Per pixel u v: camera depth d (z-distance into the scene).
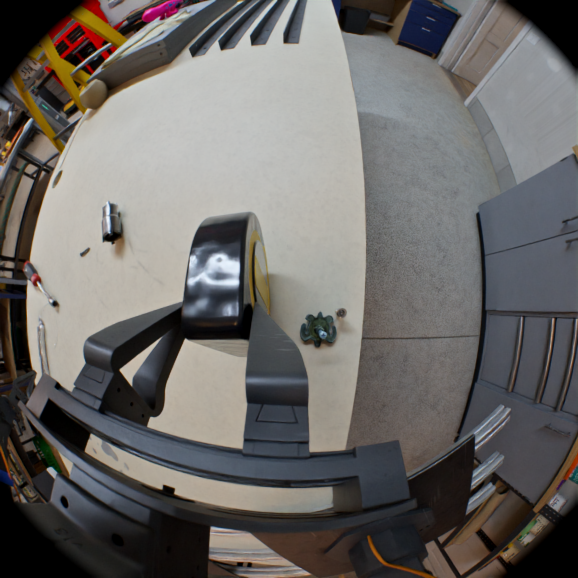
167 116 0.256
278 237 0.242
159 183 0.247
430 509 0.175
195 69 0.265
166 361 0.099
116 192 0.247
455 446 0.216
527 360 0.560
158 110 0.258
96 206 0.247
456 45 0.733
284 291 0.239
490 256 0.882
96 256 0.242
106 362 0.057
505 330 0.752
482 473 0.194
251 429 0.054
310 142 0.250
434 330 1.002
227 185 0.246
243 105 0.255
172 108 0.257
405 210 1.038
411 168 1.055
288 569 0.189
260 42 0.269
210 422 0.229
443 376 0.987
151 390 0.087
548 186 0.391
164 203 0.245
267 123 0.252
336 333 0.229
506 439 0.505
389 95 1.096
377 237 1.029
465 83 1.151
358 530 0.176
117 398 0.058
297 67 0.262
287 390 0.061
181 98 0.259
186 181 0.247
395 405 0.980
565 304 0.365
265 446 0.050
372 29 1.203
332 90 0.257
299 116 0.253
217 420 0.230
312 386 0.233
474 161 1.068
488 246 0.894
